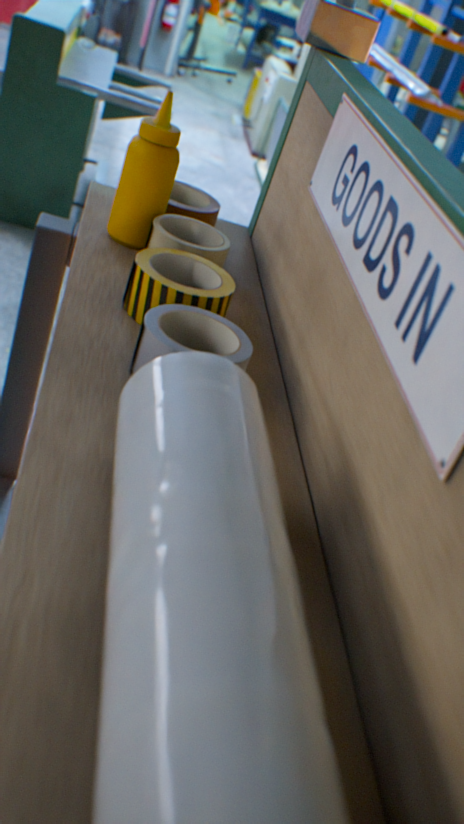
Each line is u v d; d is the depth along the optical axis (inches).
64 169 181.85
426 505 18.17
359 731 18.28
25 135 177.19
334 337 26.79
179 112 331.83
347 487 22.81
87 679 17.07
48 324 60.27
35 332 60.55
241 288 37.20
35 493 21.30
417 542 18.18
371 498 21.09
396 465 20.11
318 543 23.45
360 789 17.02
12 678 16.51
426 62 214.44
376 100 30.16
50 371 26.33
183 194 40.95
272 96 299.23
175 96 353.87
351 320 25.59
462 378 17.55
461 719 15.02
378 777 17.47
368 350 23.63
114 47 376.49
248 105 357.71
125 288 33.24
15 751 15.24
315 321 29.18
